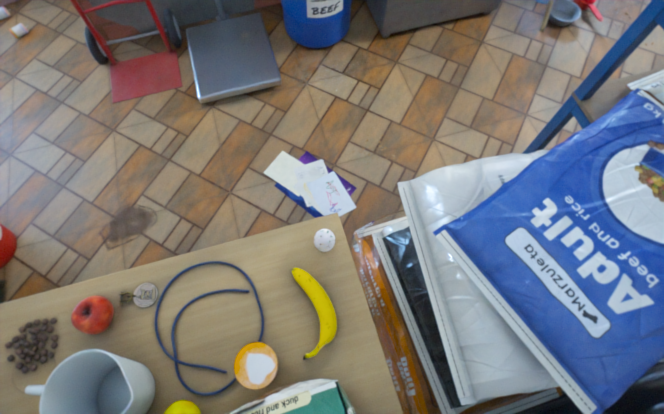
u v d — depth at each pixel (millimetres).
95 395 748
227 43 2173
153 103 2113
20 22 2381
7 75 2212
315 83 2148
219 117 2068
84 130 2050
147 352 789
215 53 2145
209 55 2140
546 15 2206
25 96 2148
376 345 787
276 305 823
